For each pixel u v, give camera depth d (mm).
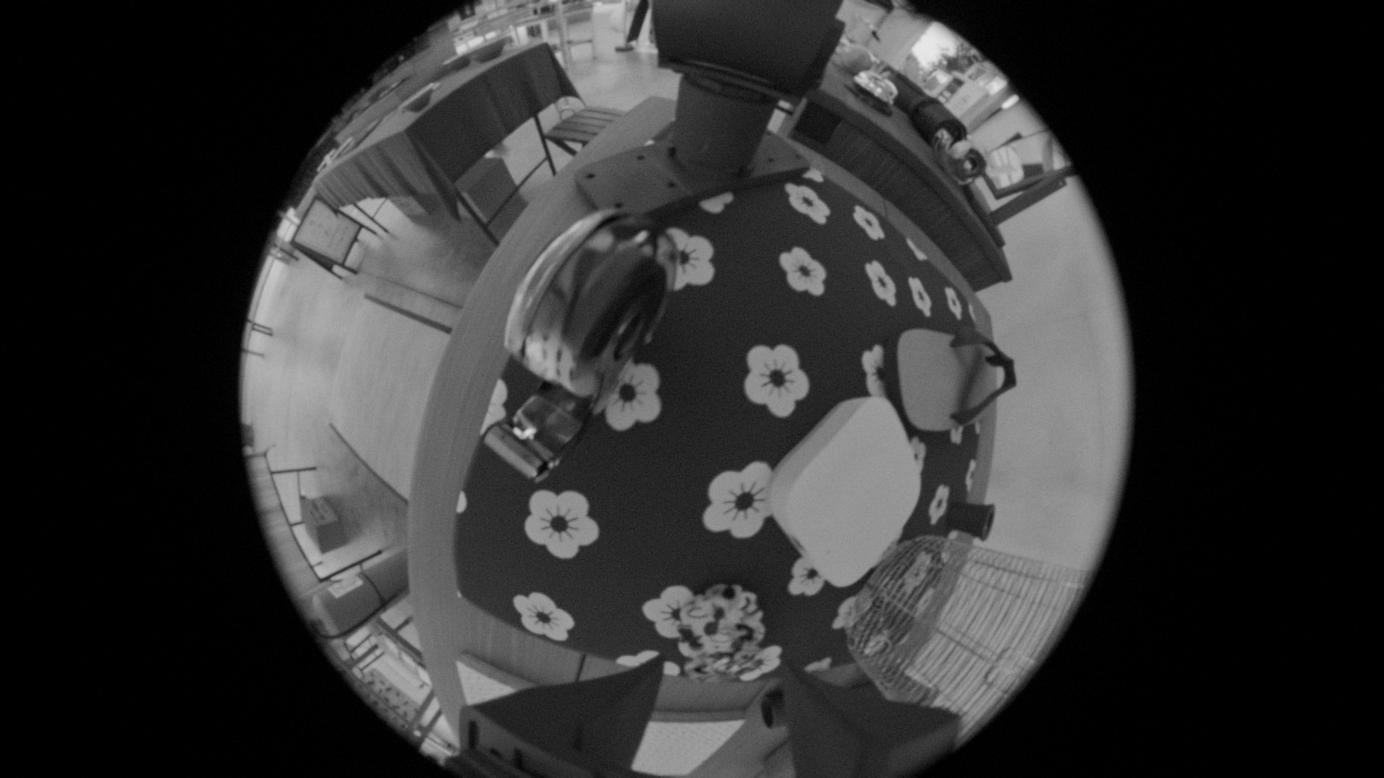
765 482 125
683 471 119
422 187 327
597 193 117
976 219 143
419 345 719
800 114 159
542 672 89
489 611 90
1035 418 159
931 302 169
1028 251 156
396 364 685
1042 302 142
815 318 140
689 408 123
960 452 158
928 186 155
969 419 129
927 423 128
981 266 190
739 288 134
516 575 99
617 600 106
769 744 96
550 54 275
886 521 107
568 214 125
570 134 501
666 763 71
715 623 102
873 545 104
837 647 119
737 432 125
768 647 113
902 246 171
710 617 102
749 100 75
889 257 162
